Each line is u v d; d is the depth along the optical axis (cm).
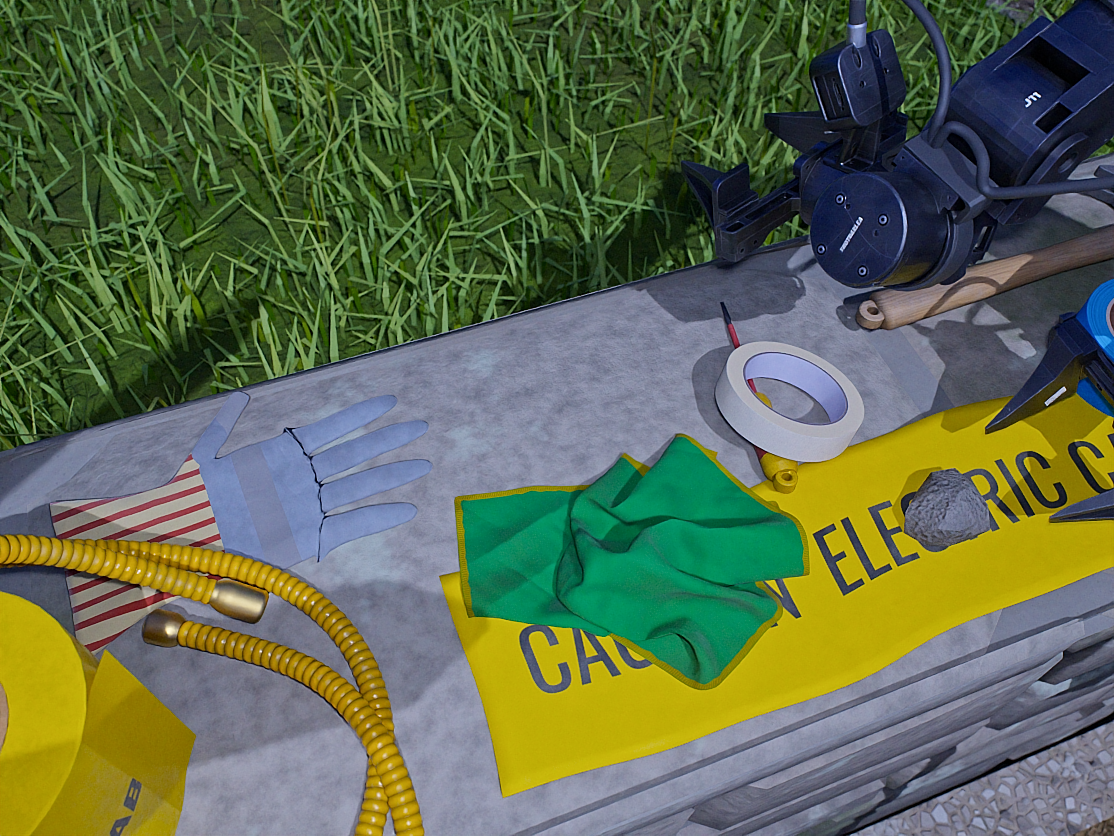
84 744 42.6
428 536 65.1
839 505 67.2
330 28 157.9
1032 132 49.2
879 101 55.6
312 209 120.5
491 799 56.0
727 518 65.9
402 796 52.8
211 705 58.2
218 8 159.0
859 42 54.0
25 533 65.9
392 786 53.0
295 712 58.1
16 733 42.4
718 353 74.9
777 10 167.8
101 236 127.5
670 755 58.1
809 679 59.9
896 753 80.8
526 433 70.2
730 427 70.9
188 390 114.2
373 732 54.4
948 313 78.1
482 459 68.8
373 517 64.9
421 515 66.0
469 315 123.4
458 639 61.0
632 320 76.9
